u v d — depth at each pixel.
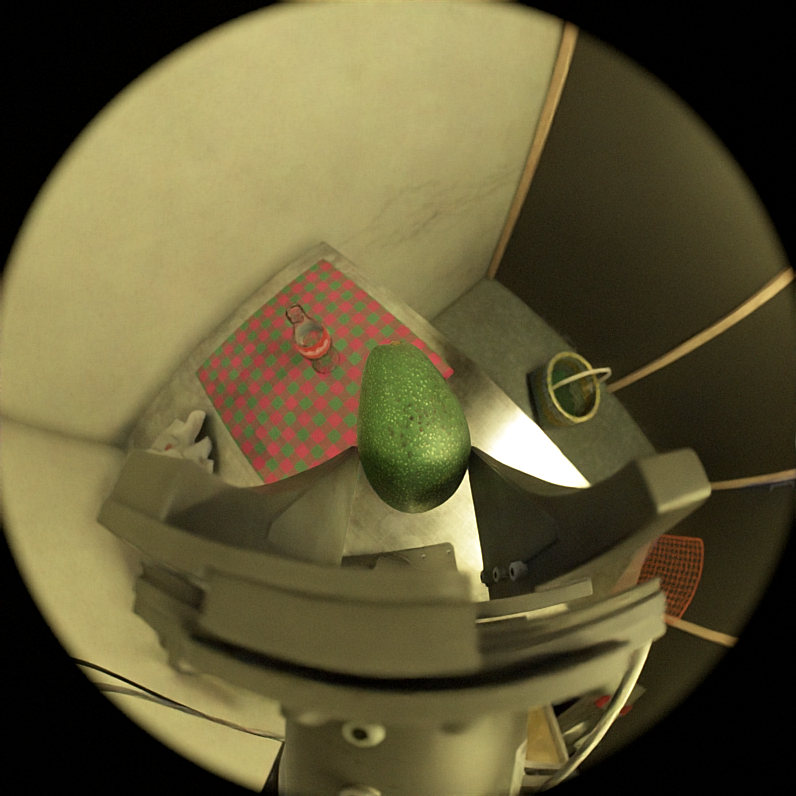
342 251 0.694
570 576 0.051
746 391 0.545
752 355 0.450
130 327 0.352
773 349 0.311
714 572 0.556
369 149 0.453
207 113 0.173
